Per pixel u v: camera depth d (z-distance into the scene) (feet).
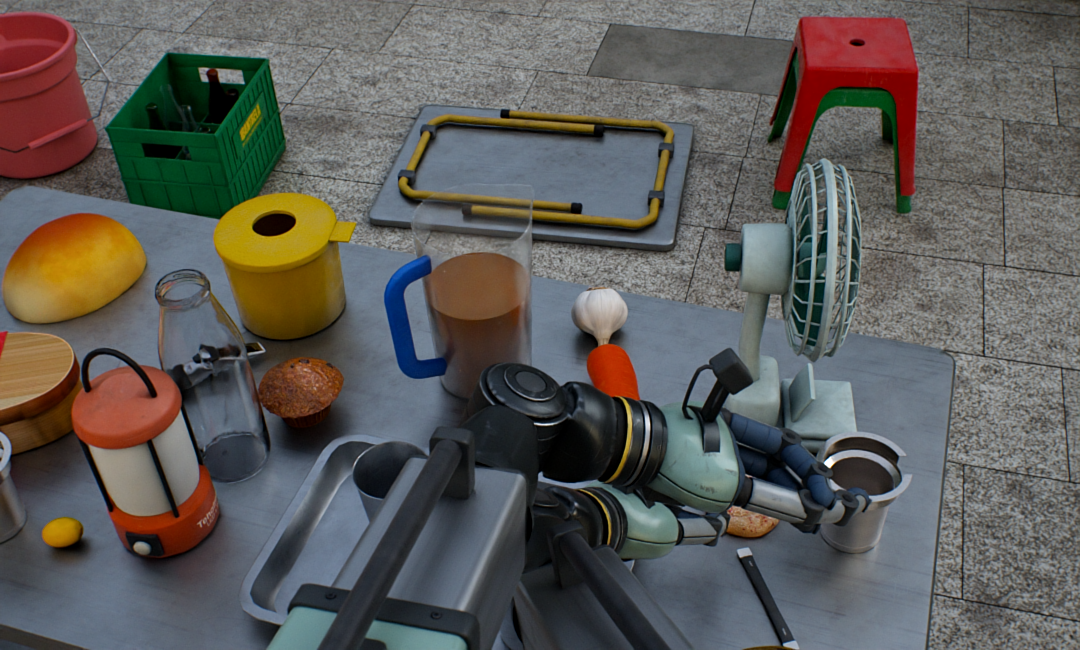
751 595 3.499
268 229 4.529
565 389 2.563
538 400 2.446
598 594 2.154
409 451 3.610
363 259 4.741
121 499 3.513
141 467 3.414
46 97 9.289
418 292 4.578
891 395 4.088
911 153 8.651
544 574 2.447
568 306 4.489
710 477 2.552
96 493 3.873
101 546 3.711
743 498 2.598
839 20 8.843
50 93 9.302
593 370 4.046
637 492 3.121
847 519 2.705
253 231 4.247
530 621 2.356
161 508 3.549
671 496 2.602
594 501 2.999
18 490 3.893
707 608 3.470
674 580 3.547
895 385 4.123
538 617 2.312
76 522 3.688
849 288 3.557
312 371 3.994
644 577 3.558
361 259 4.741
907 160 8.683
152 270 4.732
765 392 3.816
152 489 3.483
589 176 9.296
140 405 3.350
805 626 3.414
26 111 9.253
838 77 8.371
